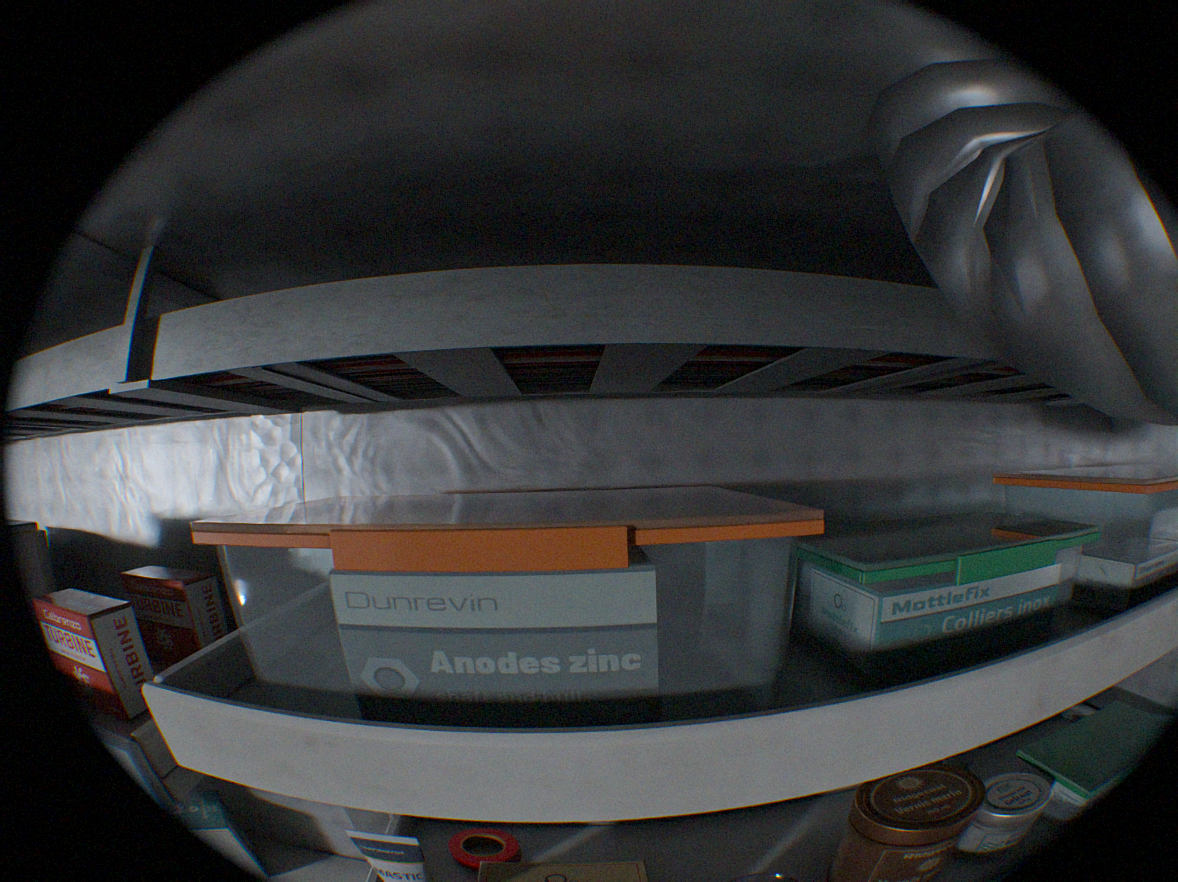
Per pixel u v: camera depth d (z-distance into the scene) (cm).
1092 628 18.0
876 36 7.9
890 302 20.2
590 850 35.8
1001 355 11.7
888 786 29.5
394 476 38.5
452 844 33.3
